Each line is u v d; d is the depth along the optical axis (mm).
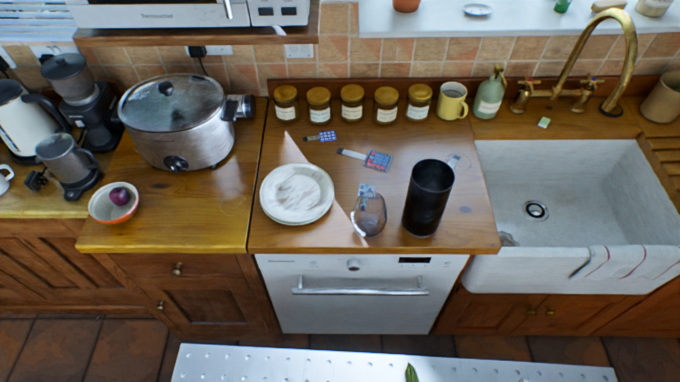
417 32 1215
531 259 1111
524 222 1423
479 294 1358
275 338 1768
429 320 1558
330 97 1295
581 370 1038
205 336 1763
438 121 1346
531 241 1379
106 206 1150
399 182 1203
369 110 1384
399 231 1106
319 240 1096
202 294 1402
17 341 1821
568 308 1446
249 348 1087
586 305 1427
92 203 1116
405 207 1059
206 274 1274
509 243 1376
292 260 1171
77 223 1291
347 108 1301
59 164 1147
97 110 1243
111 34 844
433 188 1072
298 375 1045
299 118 1369
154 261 1207
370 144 1293
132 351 1783
